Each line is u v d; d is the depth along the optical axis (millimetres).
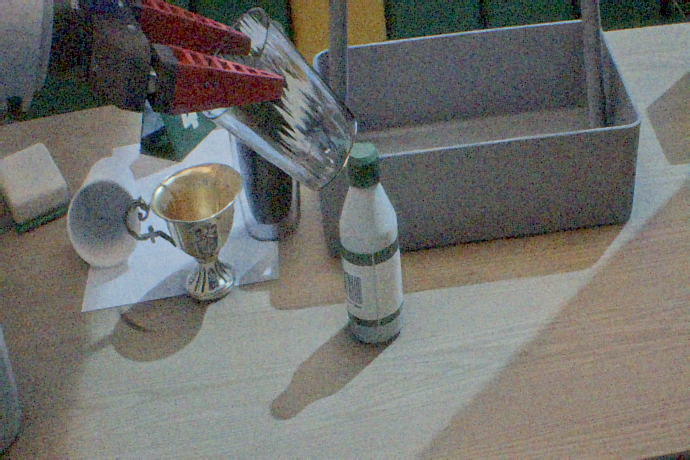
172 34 833
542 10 1953
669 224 1189
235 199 1079
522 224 1171
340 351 1059
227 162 1316
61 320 1111
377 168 998
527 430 973
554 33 1315
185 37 839
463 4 1926
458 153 1118
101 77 732
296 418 995
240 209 1241
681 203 1217
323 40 1905
